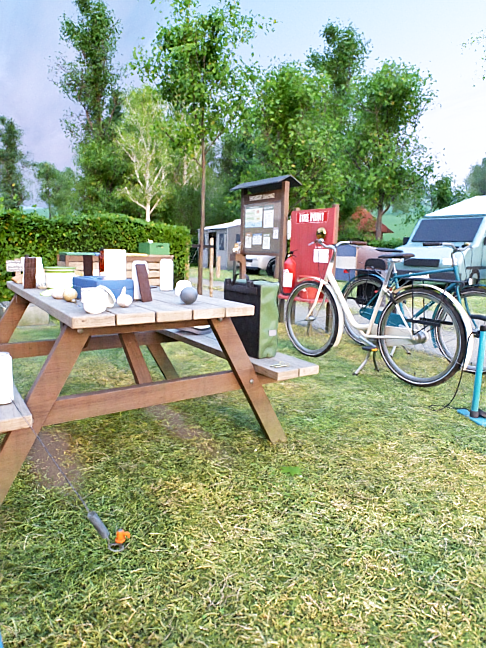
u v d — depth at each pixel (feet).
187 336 8.745
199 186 139.647
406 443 7.408
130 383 10.303
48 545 4.688
